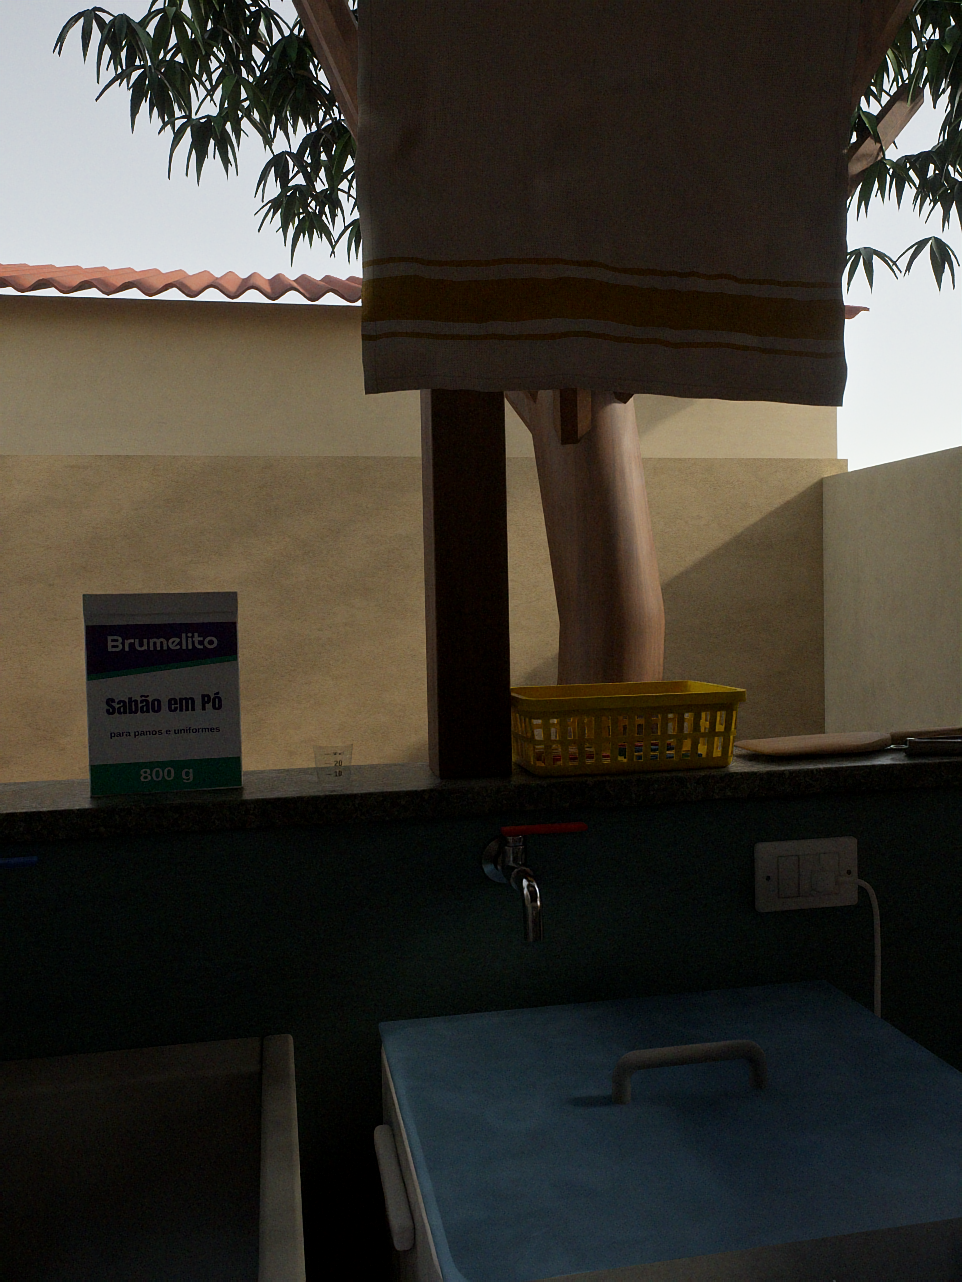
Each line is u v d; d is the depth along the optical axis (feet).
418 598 17.643
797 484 18.870
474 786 3.610
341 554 17.378
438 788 3.586
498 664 3.787
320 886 3.577
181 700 3.614
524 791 3.634
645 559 12.711
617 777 3.723
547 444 12.754
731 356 3.054
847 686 18.335
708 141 3.026
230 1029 3.536
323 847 3.575
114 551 16.701
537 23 2.900
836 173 3.109
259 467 17.083
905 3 10.458
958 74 11.108
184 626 3.609
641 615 12.578
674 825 3.812
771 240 3.080
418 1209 2.497
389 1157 2.874
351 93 11.740
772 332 3.082
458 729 3.767
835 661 18.702
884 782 3.893
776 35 3.053
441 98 2.871
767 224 3.068
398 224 2.844
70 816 3.354
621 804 3.703
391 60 2.839
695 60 3.002
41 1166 3.193
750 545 18.737
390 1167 2.823
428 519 3.837
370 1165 3.641
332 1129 3.612
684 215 3.019
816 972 3.938
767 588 18.825
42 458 16.454
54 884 3.414
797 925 3.917
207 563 16.977
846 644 18.329
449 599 3.746
